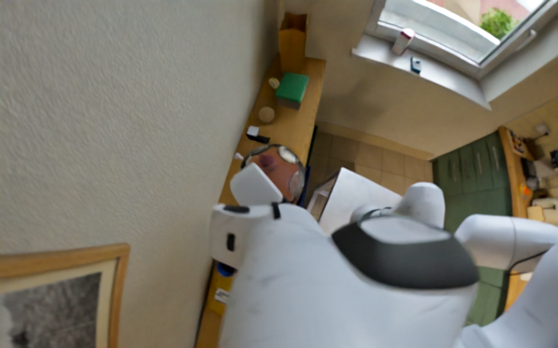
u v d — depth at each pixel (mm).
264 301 50
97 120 140
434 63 676
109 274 164
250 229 141
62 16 60
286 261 72
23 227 62
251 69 572
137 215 233
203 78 332
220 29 320
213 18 281
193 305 479
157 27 174
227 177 607
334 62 833
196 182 417
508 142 592
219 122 464
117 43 130
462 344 59
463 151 1020
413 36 573
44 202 86
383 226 91
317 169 1539
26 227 65
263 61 664
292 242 90
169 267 336
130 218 217
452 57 606
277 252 81
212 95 389
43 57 60
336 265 69
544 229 93
